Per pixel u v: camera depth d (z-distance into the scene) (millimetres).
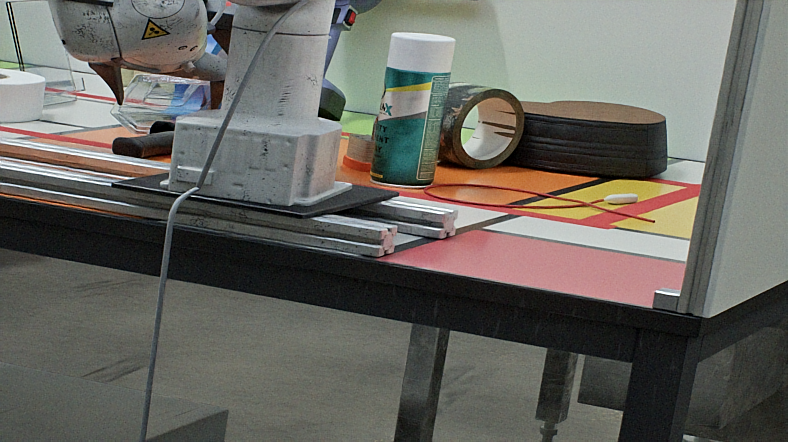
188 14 1868
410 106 2147
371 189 1960
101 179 1915
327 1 1860
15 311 4360
